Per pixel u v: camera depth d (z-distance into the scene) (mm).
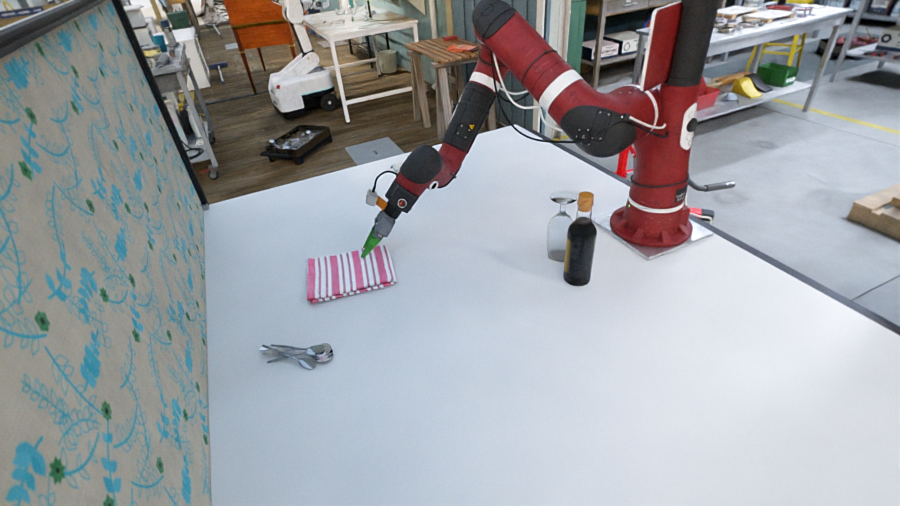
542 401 857
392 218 1225
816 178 2820
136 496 529
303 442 833
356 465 788
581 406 840
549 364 925
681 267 1129
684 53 977
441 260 1242
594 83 4431
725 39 2873
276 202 1606
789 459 728
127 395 589
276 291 1198
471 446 797
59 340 478
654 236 1205
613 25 4888
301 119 4636
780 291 1031
